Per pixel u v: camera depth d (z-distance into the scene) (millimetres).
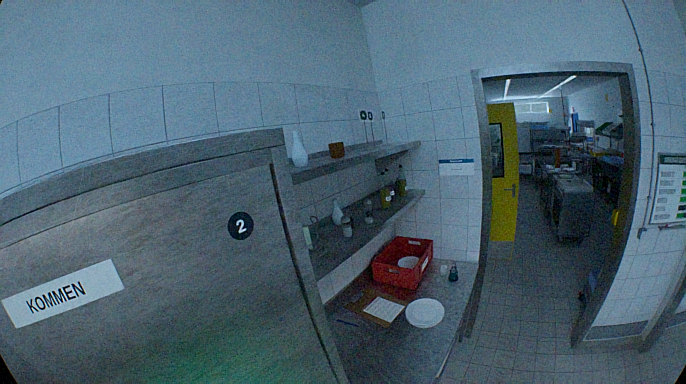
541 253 2226
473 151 1232
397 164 1600
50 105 204
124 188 121
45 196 56
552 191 2822
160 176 147
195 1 554
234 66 744
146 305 124
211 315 175
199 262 174
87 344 59
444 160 1366
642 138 431
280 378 228
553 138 4548
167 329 134
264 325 223
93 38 280
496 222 2418
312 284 282
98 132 373
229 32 702
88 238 91
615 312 550
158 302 135
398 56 1370
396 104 1484
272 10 846
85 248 87
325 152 1131
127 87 435
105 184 106
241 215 213
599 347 578
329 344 304
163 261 146
